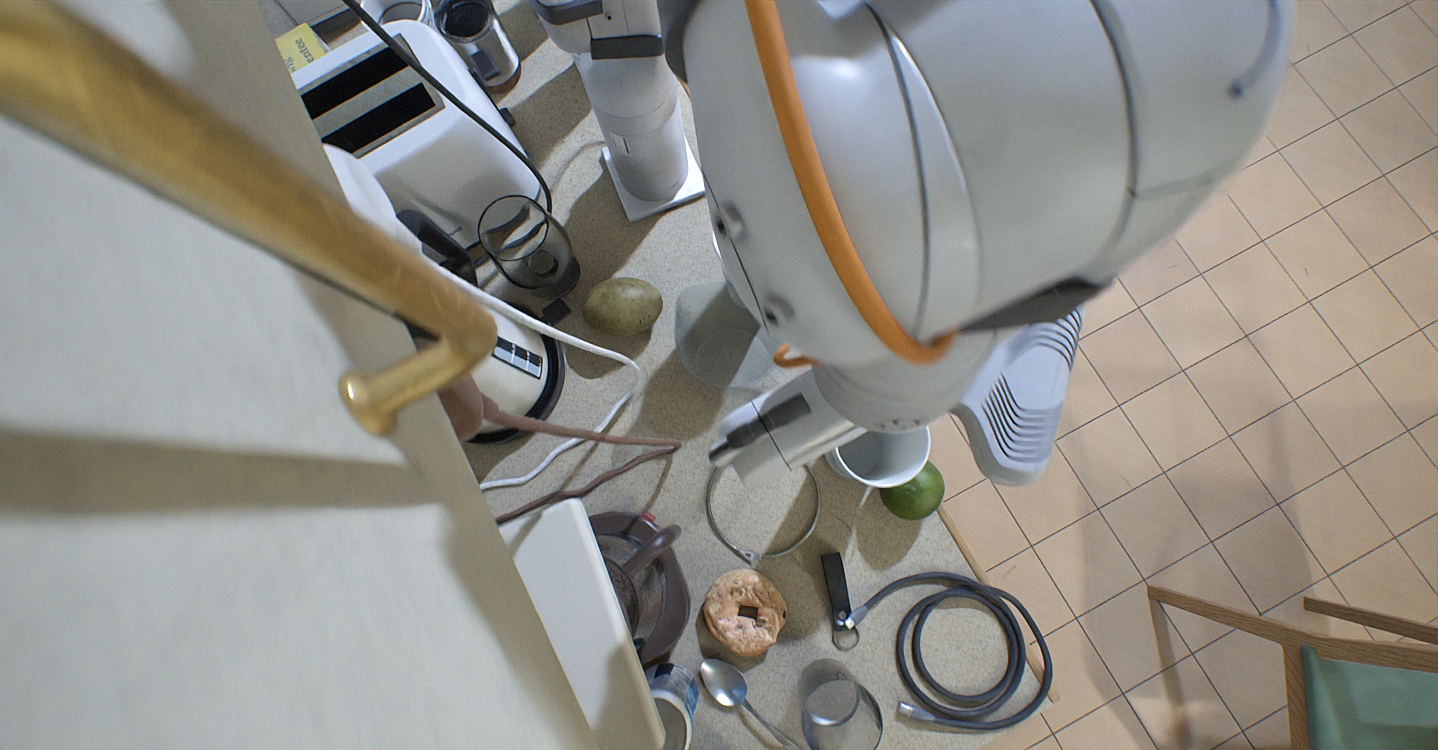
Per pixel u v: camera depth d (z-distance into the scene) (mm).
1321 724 1048
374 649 94
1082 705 1474
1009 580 1530
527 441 728
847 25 96
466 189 667
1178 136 93
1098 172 95
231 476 84
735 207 104
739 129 96
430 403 162
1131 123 93
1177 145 94
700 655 678
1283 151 1696
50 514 60
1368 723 1041
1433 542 1505
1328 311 1614
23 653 52
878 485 548
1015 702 657
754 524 701
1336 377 1584
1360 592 1492
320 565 92
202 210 113
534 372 672
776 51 84
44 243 75
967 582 668
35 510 59
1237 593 1503
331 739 78
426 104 628
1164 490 1552
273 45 188
